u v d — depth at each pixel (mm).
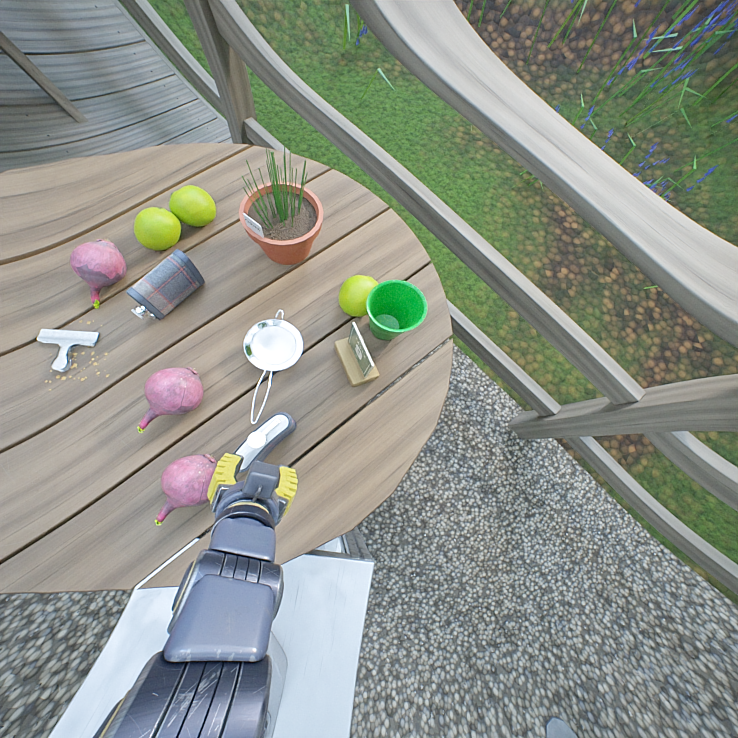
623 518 1502
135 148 1684
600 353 933
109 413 531
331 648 627
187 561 493
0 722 1172
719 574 1233
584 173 631
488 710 1277
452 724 1256
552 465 1526
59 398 528
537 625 1354
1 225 587
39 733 1170
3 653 1192
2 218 590
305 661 618
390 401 588
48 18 1772
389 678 1255
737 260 615
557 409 1263
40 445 509
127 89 1762
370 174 1086
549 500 1486
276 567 225
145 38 1834
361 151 1039
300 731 602
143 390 546
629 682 1359
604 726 1322
